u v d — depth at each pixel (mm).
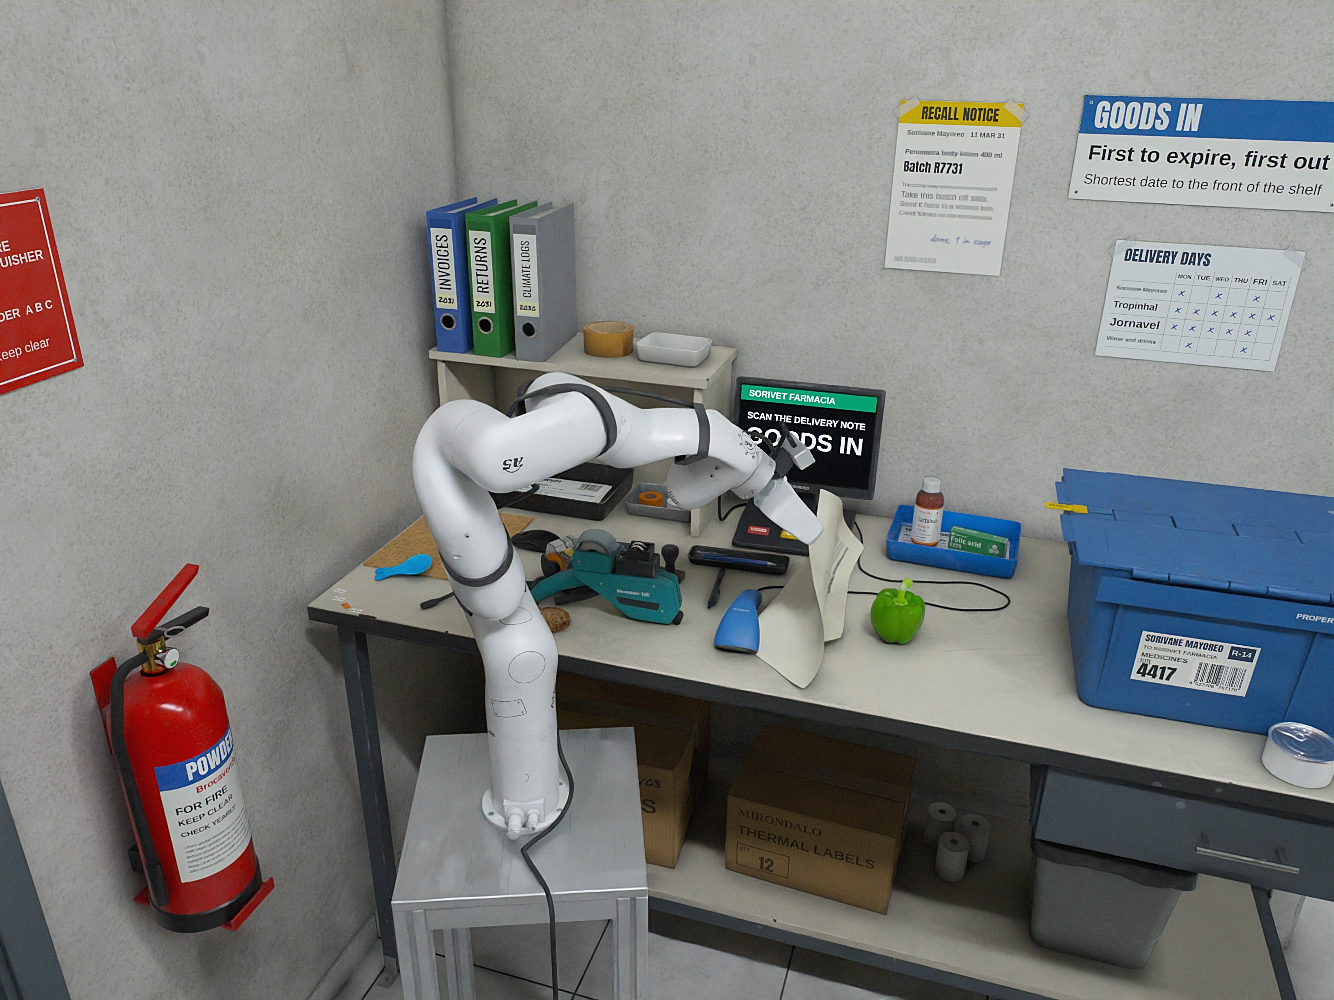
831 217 1920
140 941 1533
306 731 1871
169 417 1447
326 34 1661
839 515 1779
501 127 2047
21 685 1272
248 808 1739
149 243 1371
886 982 2131
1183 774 1380
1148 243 1771
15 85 1157
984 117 1772
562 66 1963
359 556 1961
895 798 2045
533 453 1155
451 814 1439
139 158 1336
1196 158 1700
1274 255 1720
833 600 1789
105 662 1392
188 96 1401
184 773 1352
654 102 1936
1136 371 1862
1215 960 1934
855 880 2016
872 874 1995
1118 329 1840
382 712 2122
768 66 1850
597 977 2133
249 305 1574
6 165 1160
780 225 1954
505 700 1328
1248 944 1970
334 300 1777
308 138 1653
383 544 2038
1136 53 1671
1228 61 1637
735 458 1355
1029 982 1883
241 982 1786
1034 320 1881
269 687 1749
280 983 1900
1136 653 1447
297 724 1841
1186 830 1423
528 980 2123
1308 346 1761
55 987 1374
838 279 1961
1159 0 1634
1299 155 1655
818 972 2151
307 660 1844
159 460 1440
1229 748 1429
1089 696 1505
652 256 2056
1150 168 1726
